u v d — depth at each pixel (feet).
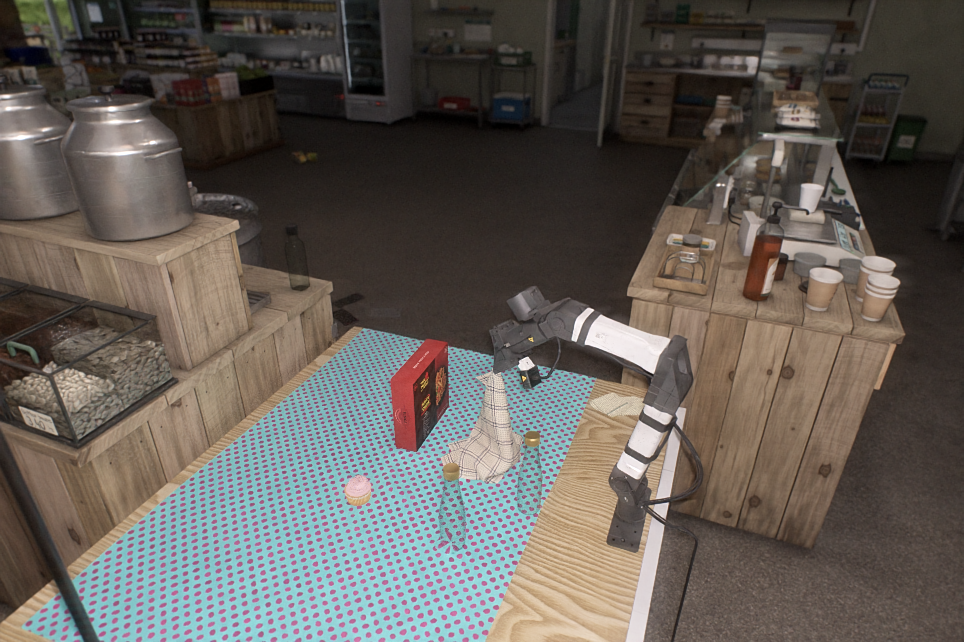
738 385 6.723
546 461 5.200
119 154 4.596
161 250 4.766
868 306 6.083
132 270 4.902
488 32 27.395
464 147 24.591
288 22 30.127
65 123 5.336
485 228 16.674
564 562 4.306
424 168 21.838
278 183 20.094
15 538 5.669
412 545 4.419
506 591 4.098
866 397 6.251
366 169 21.652
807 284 6.738
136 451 4.805
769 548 7.368
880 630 6.451
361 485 4.693
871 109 22.515
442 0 27.539
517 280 13.828
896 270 14.509
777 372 6.491
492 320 12.203
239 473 5.040
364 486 4.704
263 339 5.944
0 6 27.462
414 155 23.414
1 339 4.930
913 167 22.597
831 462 6.711
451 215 17.558
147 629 3.833
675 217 8.738
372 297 13.026
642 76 24.019
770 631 6.429
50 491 4.937
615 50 23.967
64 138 4.680
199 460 5.174
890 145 22.841
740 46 23.834
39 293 5.093
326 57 28.546
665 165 22.505
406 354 6.652
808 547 7.303
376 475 5.034
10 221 5.289
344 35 26.965
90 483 4.619
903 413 9.701
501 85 27.890
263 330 5.894
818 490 6.920
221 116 21.636
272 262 14.563
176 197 5.016
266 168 21.640
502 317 12.315
